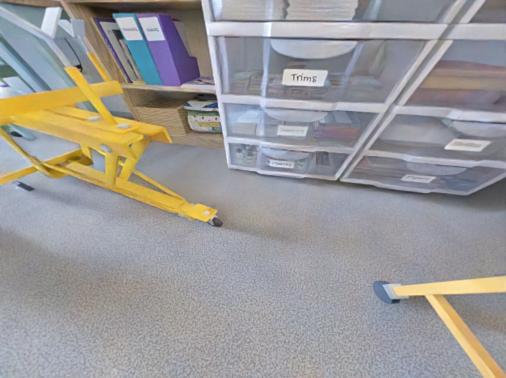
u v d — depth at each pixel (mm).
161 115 1036
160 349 422
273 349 424
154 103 1151
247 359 410
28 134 1208
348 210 767
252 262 586
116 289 519
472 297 515
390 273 564
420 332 452
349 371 398
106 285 527
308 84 500
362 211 764
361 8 424
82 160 913
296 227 696
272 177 940
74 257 592
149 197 703
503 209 783
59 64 731
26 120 441
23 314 471
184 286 528
